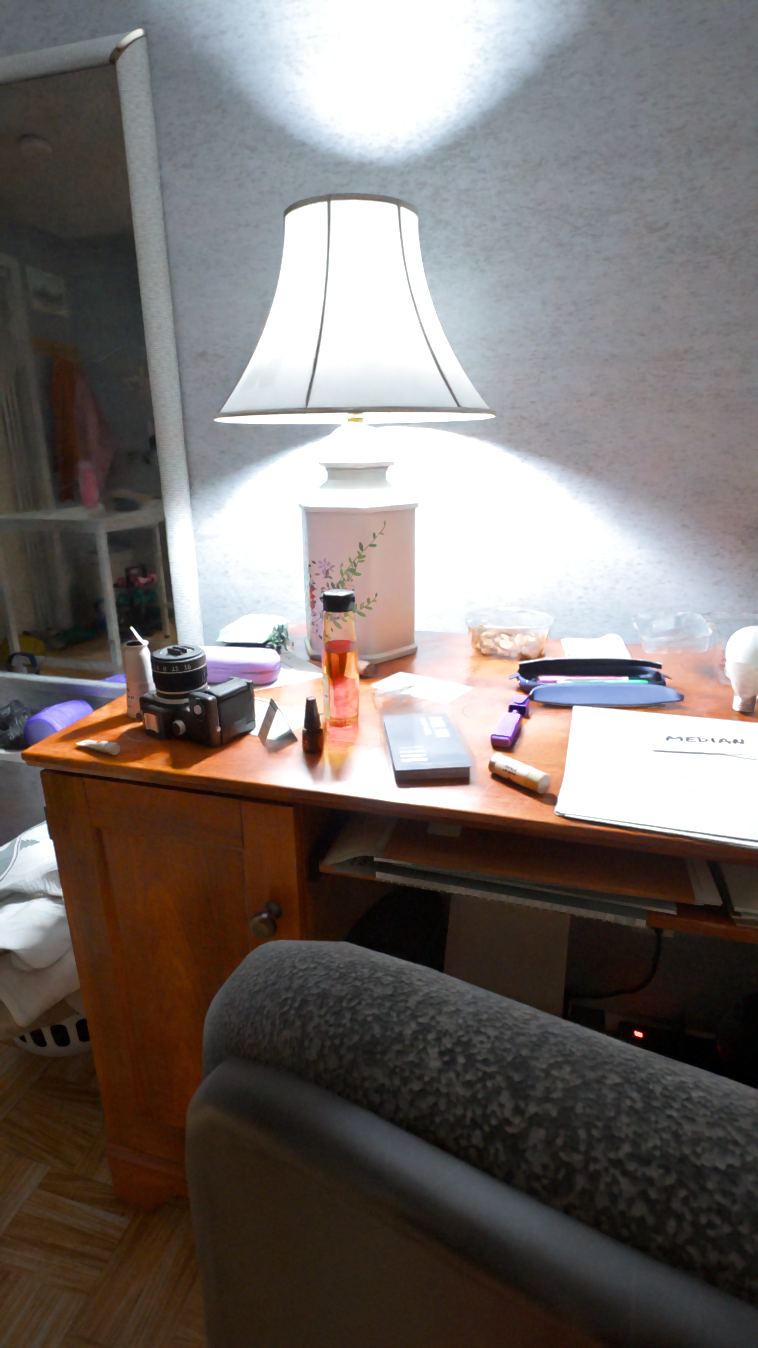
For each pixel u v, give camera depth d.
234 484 1.373
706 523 1.156
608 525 1.200
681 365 1.094
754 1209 0.175
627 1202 0.183
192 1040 0.878
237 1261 0.287
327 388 0.860
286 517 1.364
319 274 0.893
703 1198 0.179
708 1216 0.176
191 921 0.812
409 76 1.075
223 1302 0.312
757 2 0.937
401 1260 0.207
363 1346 0.231
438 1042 0.225
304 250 0.903
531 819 0.627
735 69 0.965
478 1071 0.214
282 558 1.394
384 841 0.725
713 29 0.958
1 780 1.585
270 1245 0.258
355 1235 0.218
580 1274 0.175
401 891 0.821
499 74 1.042
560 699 0.892
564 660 0.969
